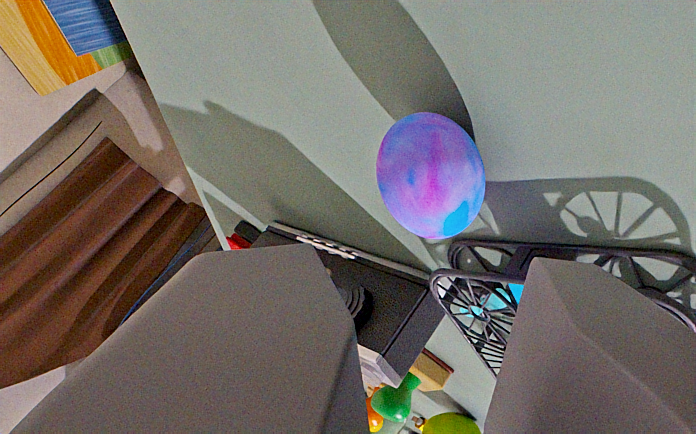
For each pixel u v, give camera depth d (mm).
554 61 102
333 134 165
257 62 150
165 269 1144
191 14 145
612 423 53
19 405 1011
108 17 888
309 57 137
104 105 1087
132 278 1062
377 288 226
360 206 201
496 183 146
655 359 51
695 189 114
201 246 1182
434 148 117
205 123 203
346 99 146
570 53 99
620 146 113
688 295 149
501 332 249
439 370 348
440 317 244
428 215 127
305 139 176
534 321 71
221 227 322
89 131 1074
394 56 122
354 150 167
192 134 218
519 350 81
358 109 147
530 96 113
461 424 452
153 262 1083
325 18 122
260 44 142
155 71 185
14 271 959
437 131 118
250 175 227
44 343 995
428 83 124
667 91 96
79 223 1015
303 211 234
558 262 69
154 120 1135
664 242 134
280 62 145
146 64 184
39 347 991
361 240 231
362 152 166
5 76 873
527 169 135
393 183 122
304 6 122
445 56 115
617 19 89
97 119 1081
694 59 89
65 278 1015
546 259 69
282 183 218
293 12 125
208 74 169
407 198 124
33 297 976
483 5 99
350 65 132
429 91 127
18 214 1013
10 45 827
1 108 903
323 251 243
